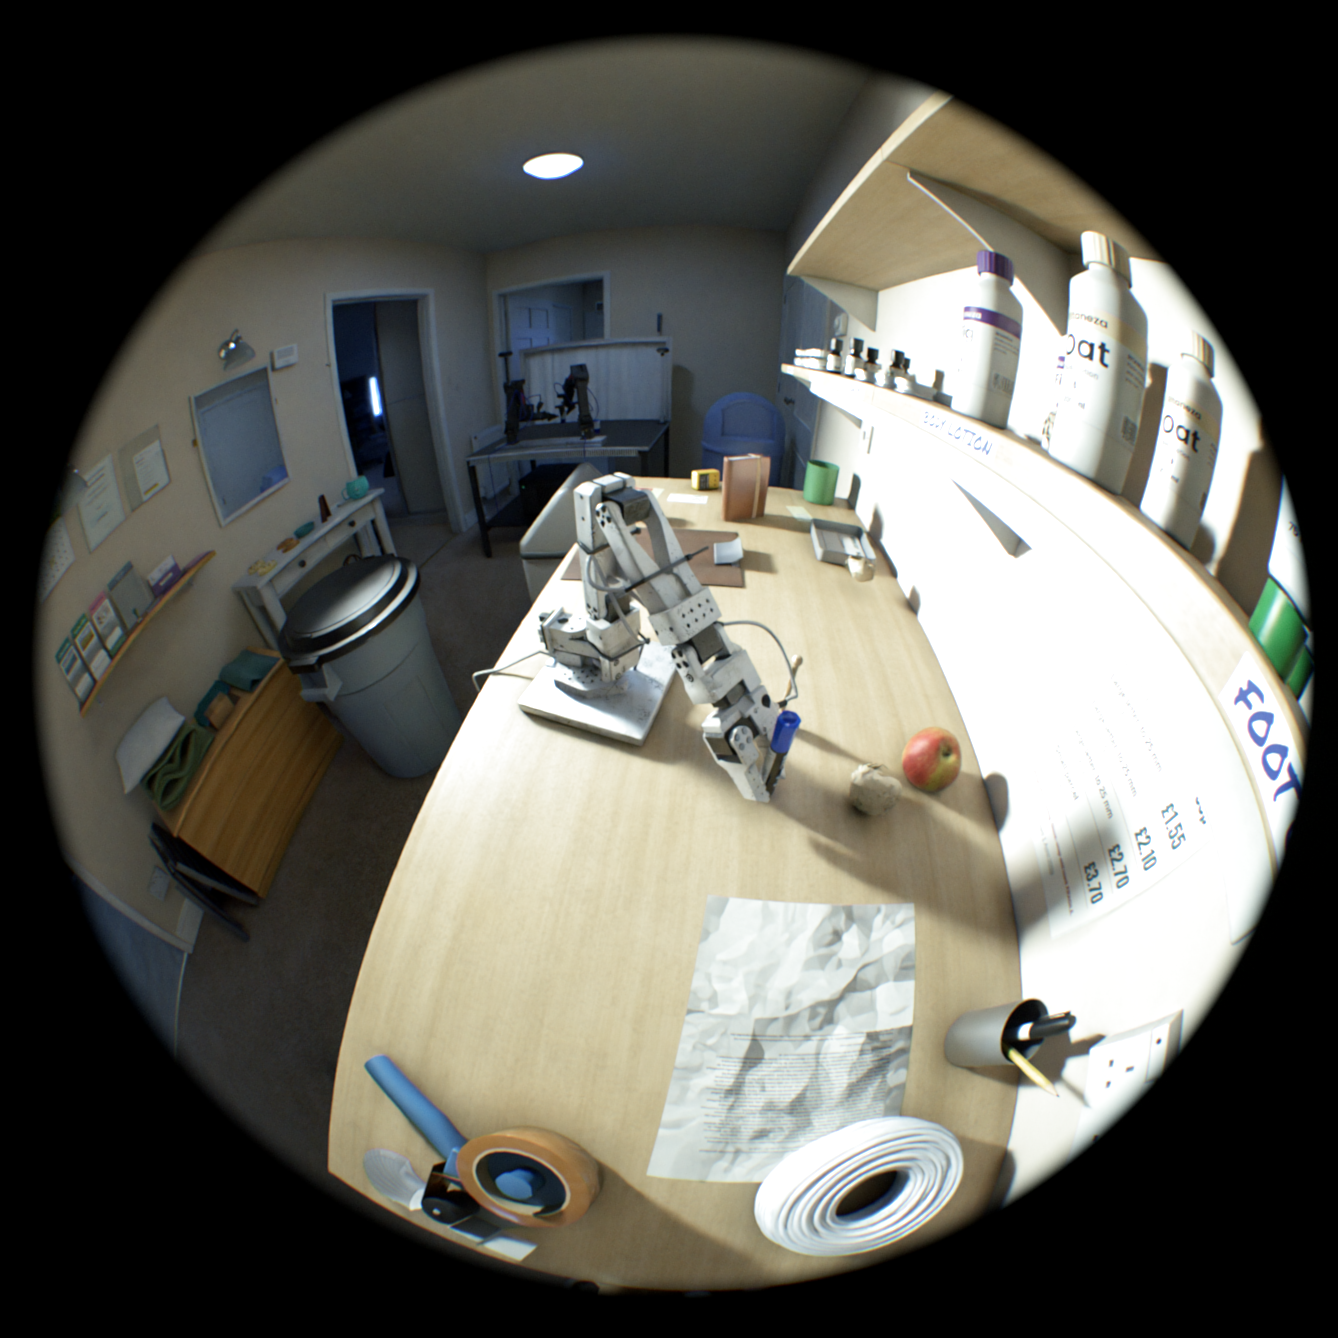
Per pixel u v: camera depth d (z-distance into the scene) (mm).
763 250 1846
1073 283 51
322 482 1459
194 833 571
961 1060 162
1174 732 55
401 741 1221
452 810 391
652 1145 154
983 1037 155
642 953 297
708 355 2560
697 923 319
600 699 496
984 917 286
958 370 196
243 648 1138
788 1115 172
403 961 258
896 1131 114
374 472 2814
